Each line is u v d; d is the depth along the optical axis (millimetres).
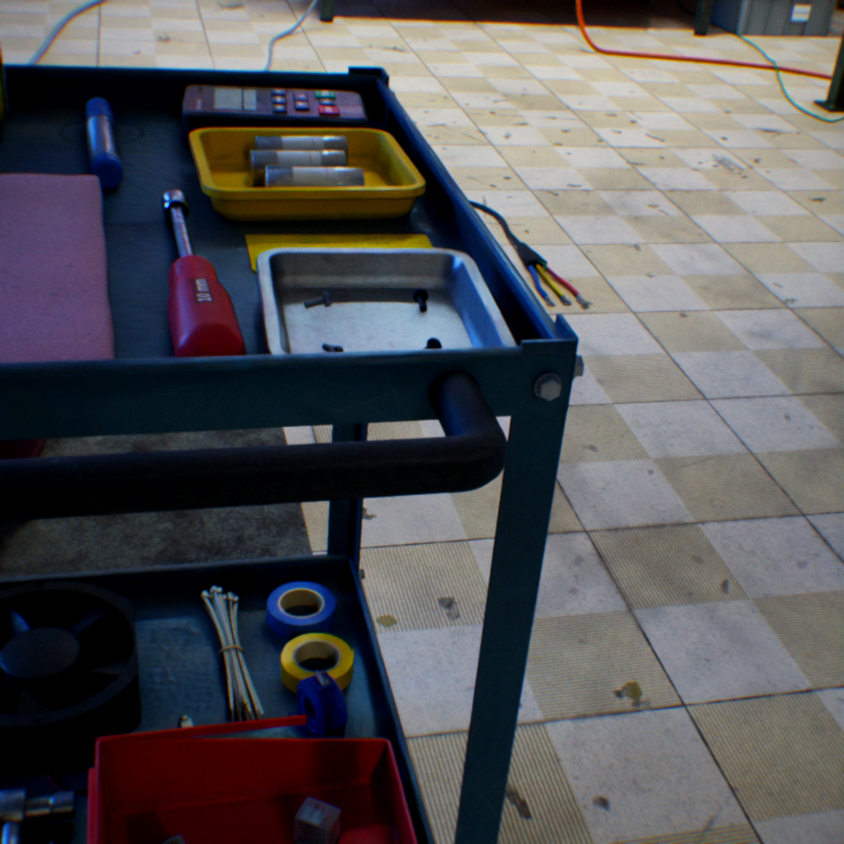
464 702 1183
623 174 2687
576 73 3466
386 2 4106
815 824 1087
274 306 541
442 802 1070
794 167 2849
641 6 4454
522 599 577
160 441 1535
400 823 852
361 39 3598
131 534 1359
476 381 501
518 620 584
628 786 1106
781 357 1933
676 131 3029
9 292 535
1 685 926
